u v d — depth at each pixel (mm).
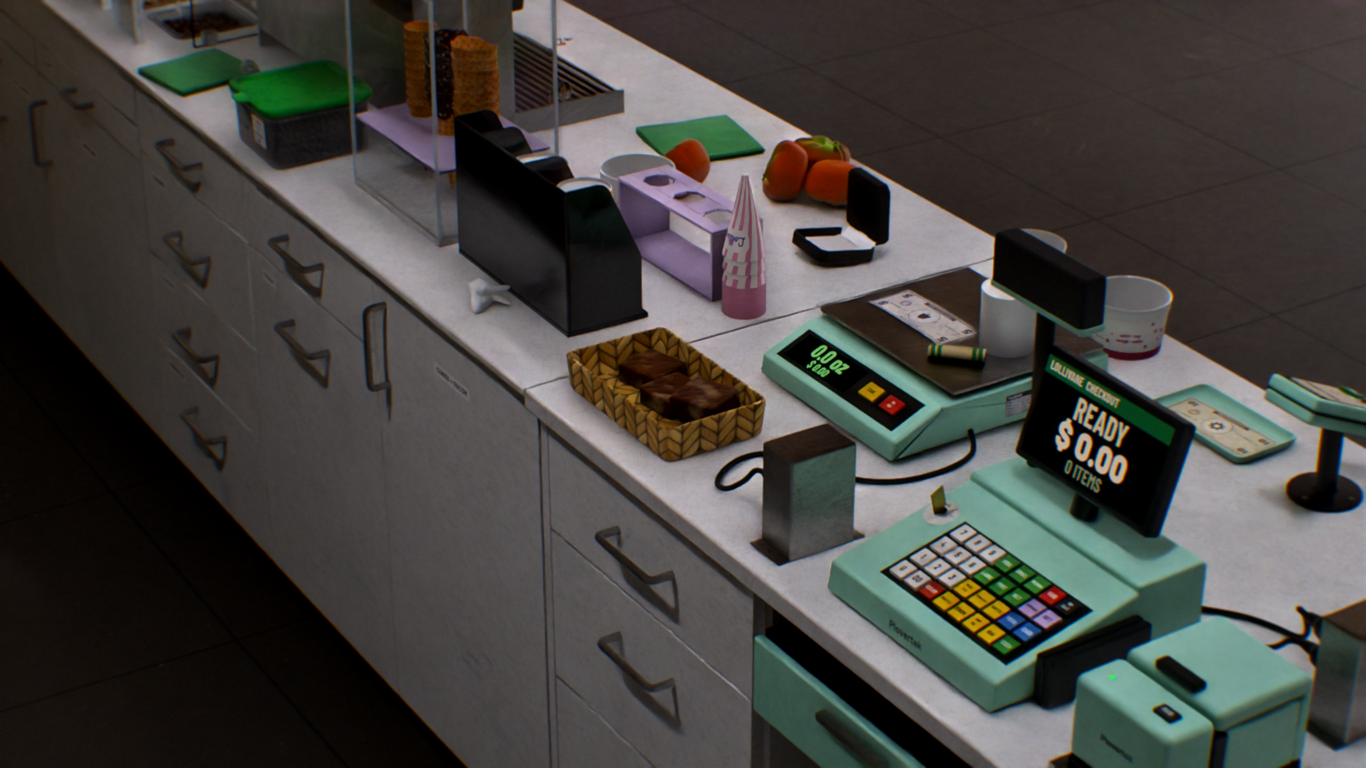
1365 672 2568
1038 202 6054
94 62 4616
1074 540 2795
